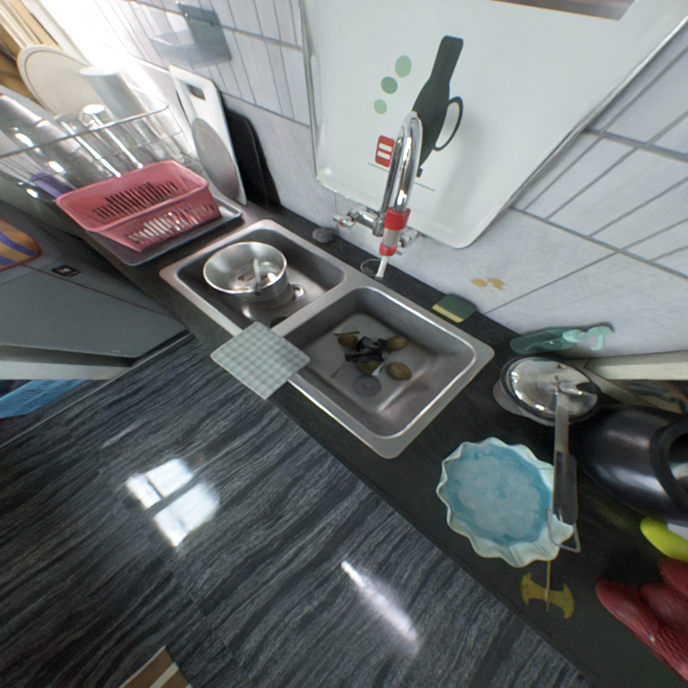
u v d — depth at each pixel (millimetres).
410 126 202
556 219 285
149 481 1039
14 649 813
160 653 807
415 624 845
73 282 710
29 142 537
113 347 1038
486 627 843
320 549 938
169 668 792
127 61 581
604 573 341
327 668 797
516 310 461
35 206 893
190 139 726
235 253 642
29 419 1110
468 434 424
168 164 620
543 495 372
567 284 347
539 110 215
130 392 1217
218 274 630
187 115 566
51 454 1085
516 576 339
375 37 244
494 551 329
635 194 226
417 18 215
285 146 480
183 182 669
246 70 385
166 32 423
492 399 453
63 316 782
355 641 826
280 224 676
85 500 1006
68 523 971
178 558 923
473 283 472
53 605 862
